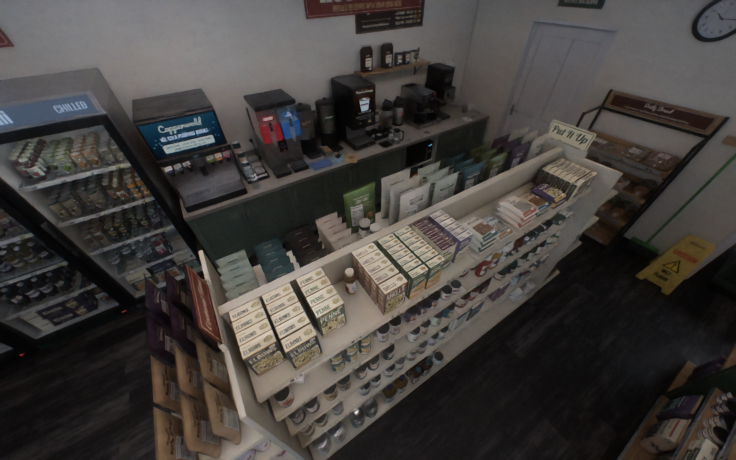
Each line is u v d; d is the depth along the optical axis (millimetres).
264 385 1059
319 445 1698
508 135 2031
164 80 2423
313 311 1084
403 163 3677
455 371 2335
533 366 2356
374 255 1291
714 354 2407
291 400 1231
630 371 2316
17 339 2298
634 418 2076
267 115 2751
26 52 1934
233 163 2693
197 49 2424
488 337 2546
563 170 1902
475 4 3713
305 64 2980
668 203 2876
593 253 3270
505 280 2054
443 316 1844
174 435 887
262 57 2725
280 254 1327
